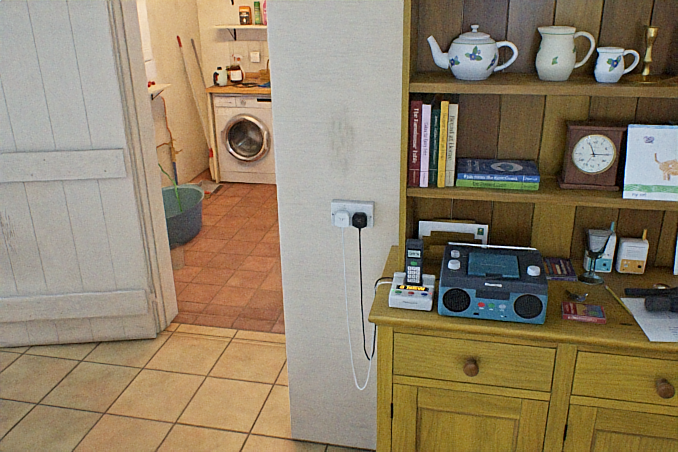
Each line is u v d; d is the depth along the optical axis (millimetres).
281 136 2089
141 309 3211
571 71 1639
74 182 2951
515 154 1888
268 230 4703
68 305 3167
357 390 2418
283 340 3279
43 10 2657
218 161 5765
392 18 1870
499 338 1640
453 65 1680
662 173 1638
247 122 5493
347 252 2200
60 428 2667
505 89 1613
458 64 1663
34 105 2802
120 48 2812
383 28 1886
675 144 1624
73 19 2681
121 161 2910
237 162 5690
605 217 1902
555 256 1982
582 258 1967
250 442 2566
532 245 1985
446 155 1785
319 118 2036
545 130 1842
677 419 1617
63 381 2978
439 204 2000
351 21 1899
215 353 3177
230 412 2745
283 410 2751
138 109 2977
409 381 1752
